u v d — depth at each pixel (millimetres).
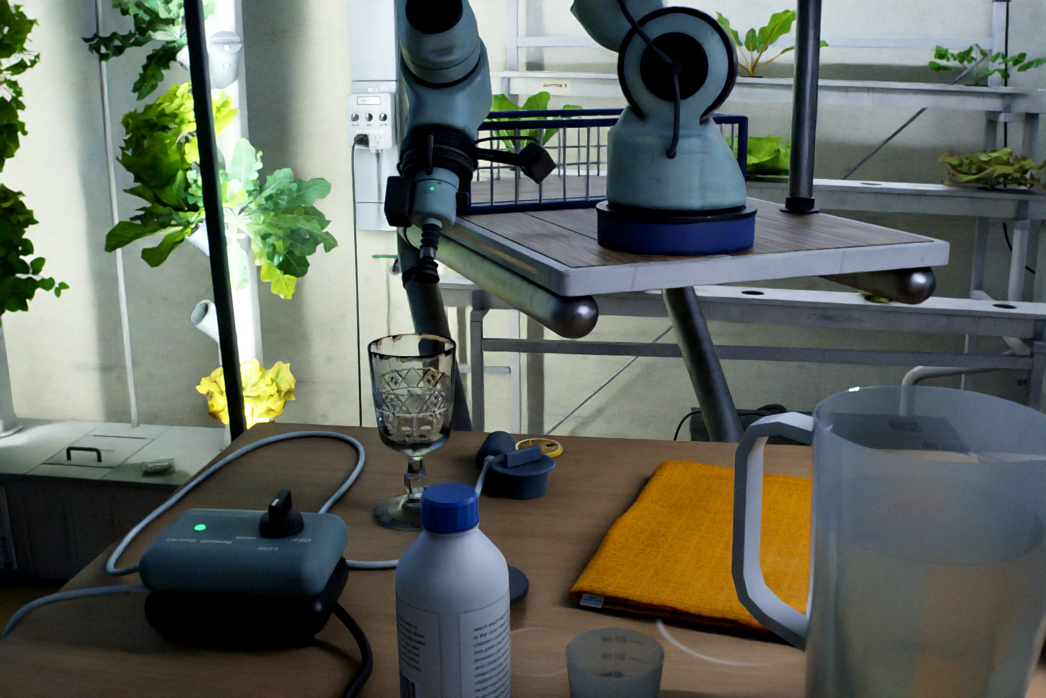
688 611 714
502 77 2554
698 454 1031
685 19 1062
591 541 847
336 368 3000
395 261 2319
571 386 2914
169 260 2991
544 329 2884
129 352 2636
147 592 707
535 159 911
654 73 1075
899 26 2562
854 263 1139
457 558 562
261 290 2974
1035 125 2438
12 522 2420
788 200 1401
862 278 1262
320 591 684
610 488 951
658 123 1096
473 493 573
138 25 2052
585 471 991
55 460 2454
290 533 702
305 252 2273
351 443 1060
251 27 2791
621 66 1095
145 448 2536
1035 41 2524
